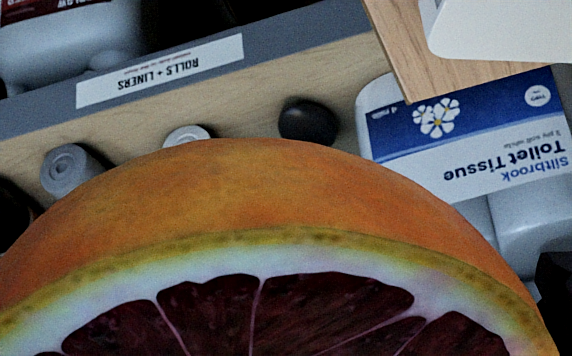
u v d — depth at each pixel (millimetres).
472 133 840
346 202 91
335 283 92
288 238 87
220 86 903
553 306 121
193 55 908
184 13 1408
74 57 1121
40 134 939
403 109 878
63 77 1150
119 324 92
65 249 89
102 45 1108
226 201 89
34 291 87
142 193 92
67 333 92
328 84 917
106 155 981
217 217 87
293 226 86
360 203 92
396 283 93
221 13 1416
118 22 1104
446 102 864
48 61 1122
